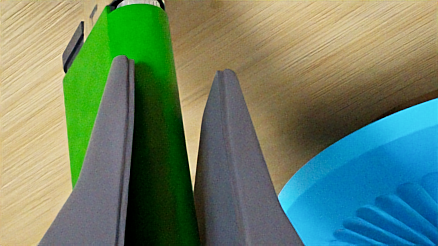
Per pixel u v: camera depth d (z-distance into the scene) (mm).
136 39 193
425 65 259
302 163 294
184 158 186
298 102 266
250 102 263
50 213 300
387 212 266
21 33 226
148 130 185
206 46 240
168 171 182
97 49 201
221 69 249
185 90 254
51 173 280
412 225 268
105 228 160
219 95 184
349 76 259
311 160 265
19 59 234
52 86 245
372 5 235
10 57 233
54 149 270
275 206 170
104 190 165
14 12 220
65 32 228
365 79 261
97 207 162
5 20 222
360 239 279
